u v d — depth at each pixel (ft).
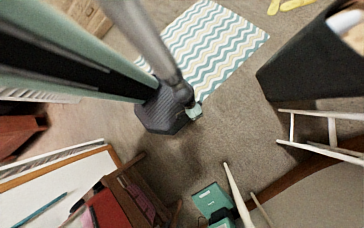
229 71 2.566
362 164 1.061
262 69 1.979
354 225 1.317
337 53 0.826
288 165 2.049
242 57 2.498
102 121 3.620
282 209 1.651
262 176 2.188
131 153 3.166
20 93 2.689
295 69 1.197
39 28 0.472
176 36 3.021
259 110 2.336
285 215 1.582
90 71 0.791
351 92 0.861
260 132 2.296
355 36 0.836
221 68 2.621
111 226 1.190
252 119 2.367
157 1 3.404
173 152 2.809
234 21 2.593
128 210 1.501
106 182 1.550
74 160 2.113
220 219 1.851
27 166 1.864
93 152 2.669
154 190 2.886
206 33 2.783
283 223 1.540
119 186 1.712
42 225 1.521
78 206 1.508
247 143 2.357
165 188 2.800
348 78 0.836
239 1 2.592
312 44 0.931
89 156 2.505
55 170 1.833
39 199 1.598
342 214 1.375
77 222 1.492
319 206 1.473
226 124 2.517
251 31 2.459
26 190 1.595
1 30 0.449
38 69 0.551
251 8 2.491
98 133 3.660
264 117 2.295
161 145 2.911
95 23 3.481
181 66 2.903
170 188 2.761
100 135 3.619
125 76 1.194
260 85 2.295
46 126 4.979
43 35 0.487
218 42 2.680
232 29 2.598
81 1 2.939
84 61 0.682
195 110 1.286
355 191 1.447
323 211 1.435
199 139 2.658
